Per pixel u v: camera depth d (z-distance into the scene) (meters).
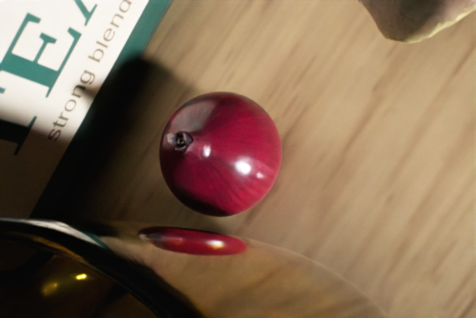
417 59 0.150
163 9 0.169
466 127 0.144
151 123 0.173
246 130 0.140
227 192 0.141
